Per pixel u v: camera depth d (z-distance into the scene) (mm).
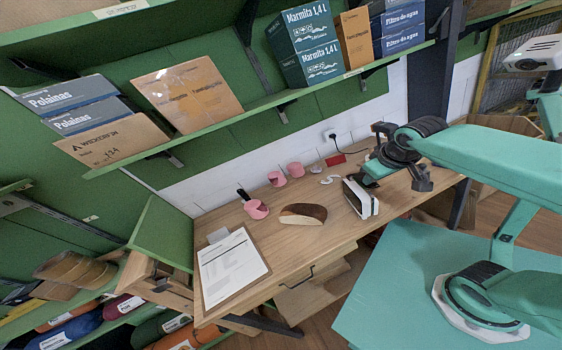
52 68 458
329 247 584
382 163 363
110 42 452
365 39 614
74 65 508
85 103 437
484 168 202
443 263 590
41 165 641
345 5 751
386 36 633
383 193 711
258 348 1027
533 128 1193
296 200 840
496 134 216
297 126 948
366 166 376
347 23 569
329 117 994
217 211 966
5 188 554
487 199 1363
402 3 596
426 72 968
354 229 612
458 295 407
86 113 449
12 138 582
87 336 778
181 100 499
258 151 944
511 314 304
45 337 739
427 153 254
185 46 631
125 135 494
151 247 591
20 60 373
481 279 350
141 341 1039
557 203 167
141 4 361
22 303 732
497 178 197
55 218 738
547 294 259
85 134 461
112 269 726
